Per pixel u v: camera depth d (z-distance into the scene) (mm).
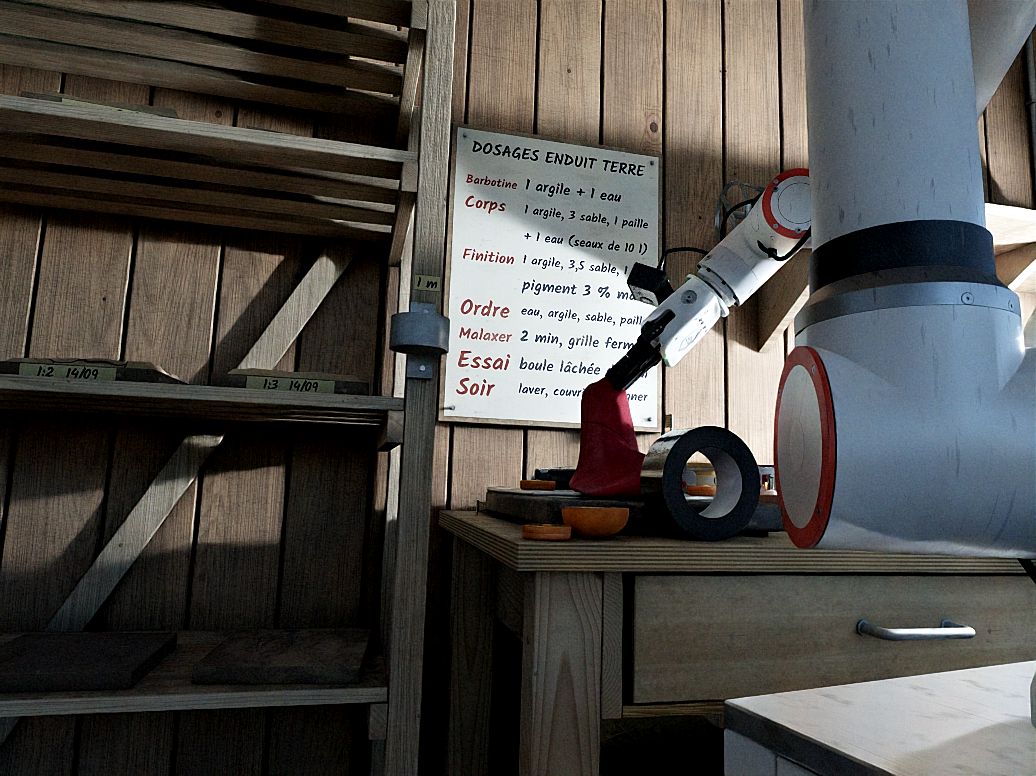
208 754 1113
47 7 1033
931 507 339
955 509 337
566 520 721
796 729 366
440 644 1238
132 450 1143
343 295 1256
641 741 1105
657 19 1489
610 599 689
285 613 1166
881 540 357
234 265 1218
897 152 376
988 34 553
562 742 659
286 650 916
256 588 1161
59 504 1108
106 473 1132
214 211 1144
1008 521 337
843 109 400
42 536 1097
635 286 919
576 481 946
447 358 1263
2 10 1018
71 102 874
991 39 555
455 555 1171
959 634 732
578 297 1339
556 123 1400
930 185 369
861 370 356
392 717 838
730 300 893
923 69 381
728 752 405
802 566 717
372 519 1218
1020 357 352
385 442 895
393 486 1175
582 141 1409
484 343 1283
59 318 1142
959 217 366
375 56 1096
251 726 1133
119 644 918
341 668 852
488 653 1152
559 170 1363
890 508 342
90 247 1166
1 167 993
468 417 1259
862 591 756
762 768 380
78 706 767
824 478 346
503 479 1282
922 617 770
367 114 1274
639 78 1460
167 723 1105
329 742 1157
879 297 358
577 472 963
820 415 354
